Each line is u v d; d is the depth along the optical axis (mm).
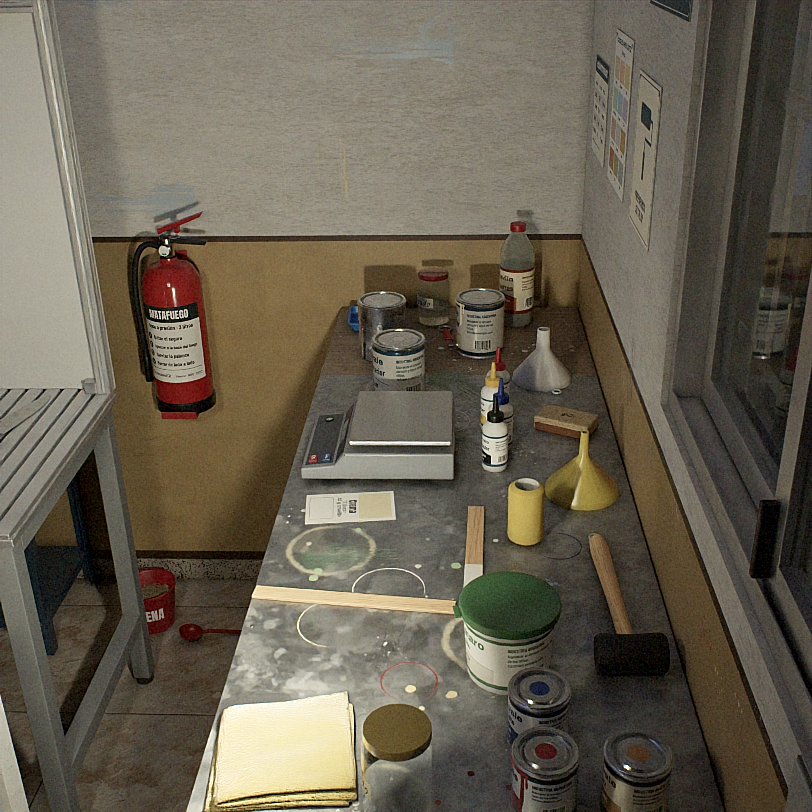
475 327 2253
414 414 1855
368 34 2329
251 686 1328
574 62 2334
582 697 1297
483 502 1730
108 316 2664
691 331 1437
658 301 1529
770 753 970
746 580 1091
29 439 2083
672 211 1429
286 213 2521
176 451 2832
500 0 2284
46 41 1955
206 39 2351
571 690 1309
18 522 1800
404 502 1736
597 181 2217
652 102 1568
